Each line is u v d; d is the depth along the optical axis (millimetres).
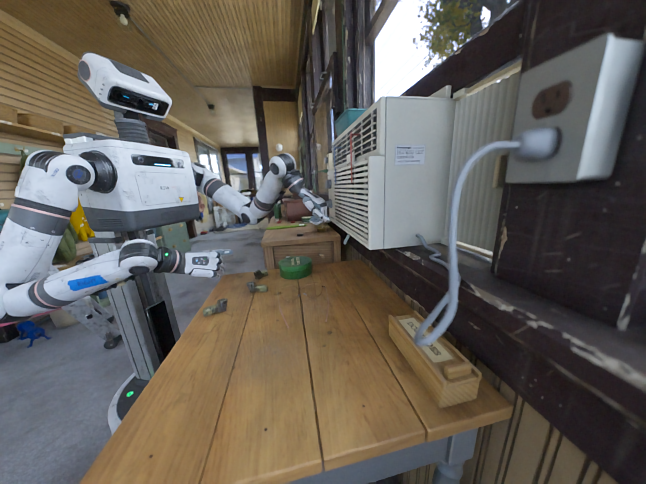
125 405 859
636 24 183
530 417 305
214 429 312
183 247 3796
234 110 4458
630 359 178
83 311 1452
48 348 1588
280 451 281
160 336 1049
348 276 807
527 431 311
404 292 590
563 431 250
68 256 2055
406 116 436
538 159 214
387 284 740
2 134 1763
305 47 2187
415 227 501
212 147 7089
